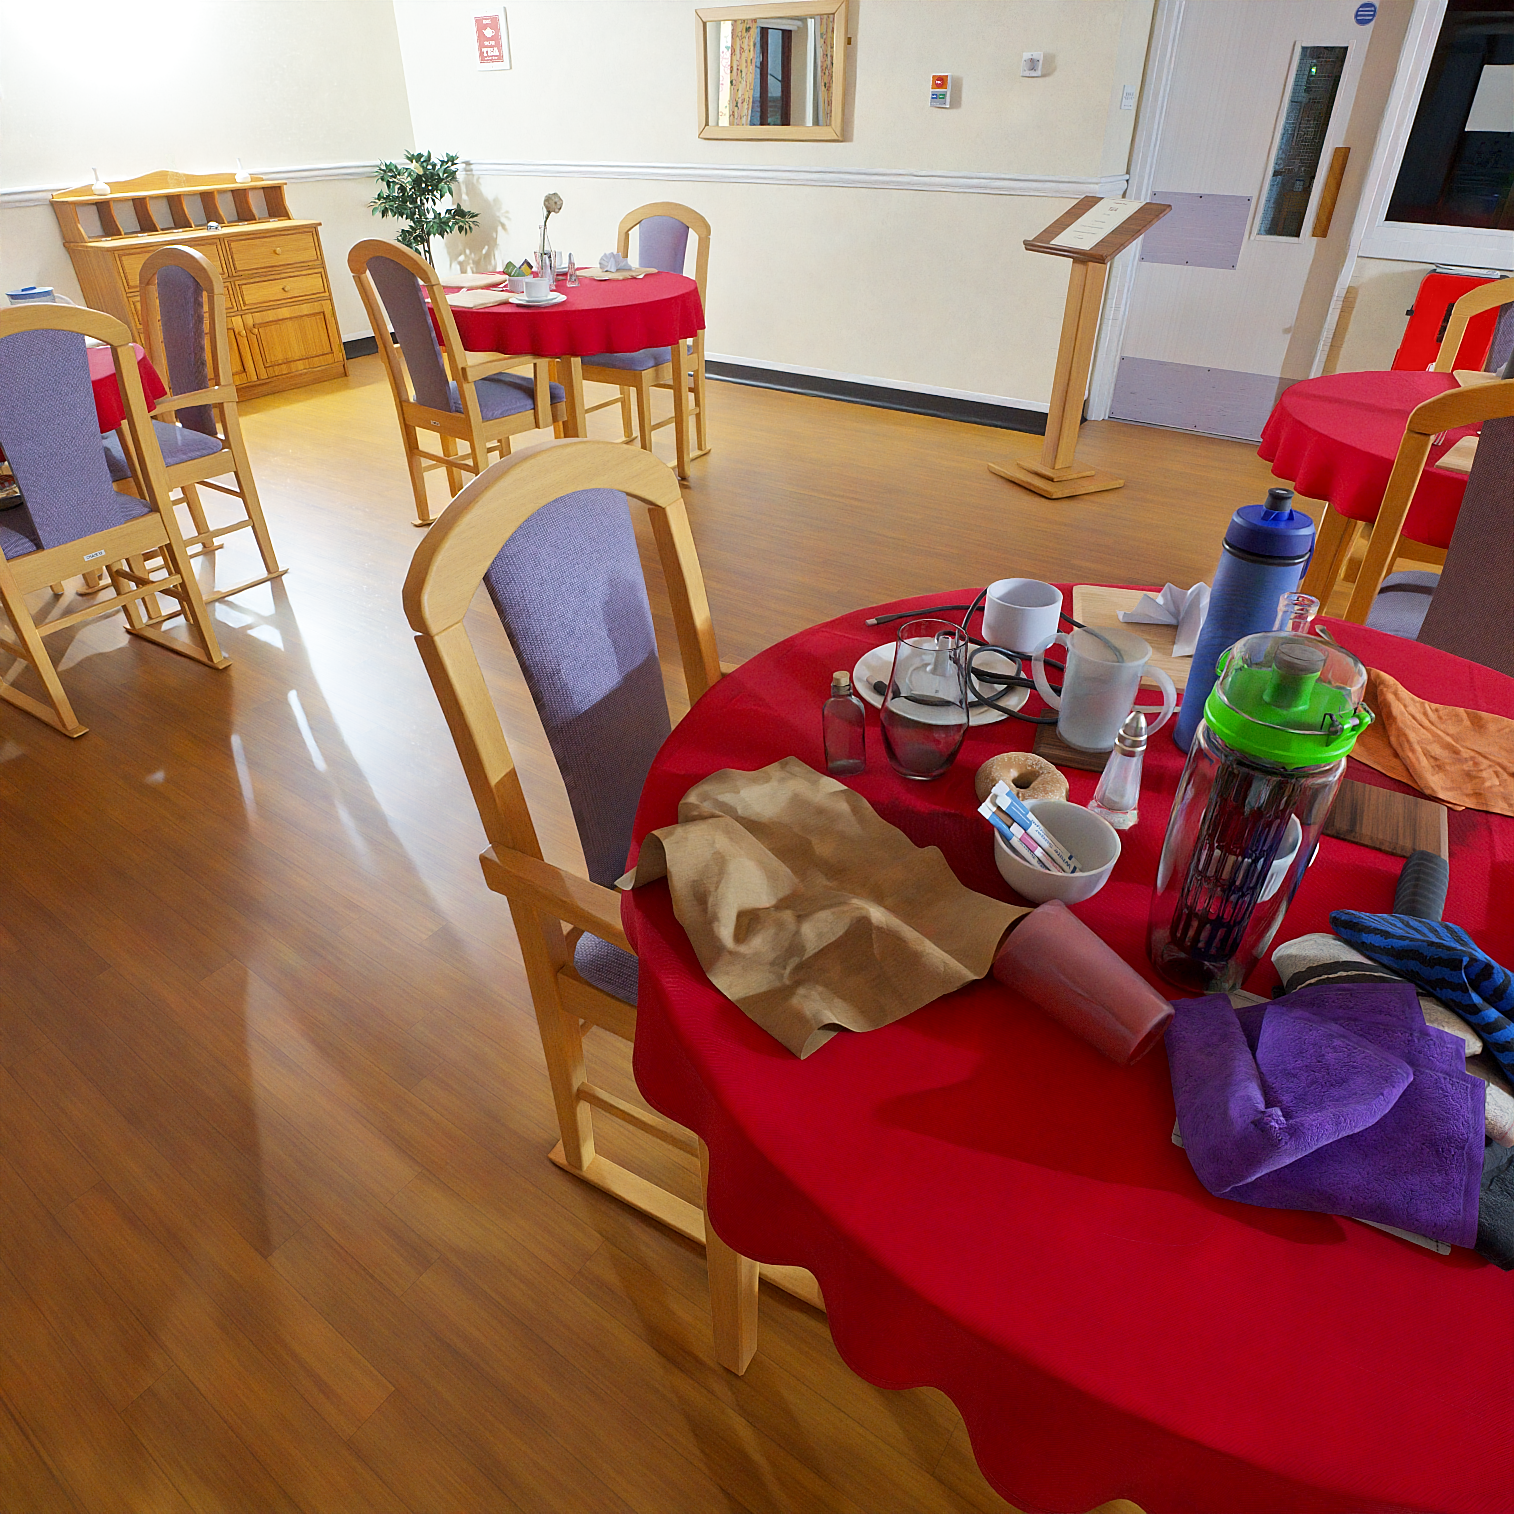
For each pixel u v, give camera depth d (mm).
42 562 2216
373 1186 1380
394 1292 1253
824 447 4349
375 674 2633
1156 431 4572
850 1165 582
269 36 5026
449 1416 1131
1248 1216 552
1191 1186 568
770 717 1009
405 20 5509
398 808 2130
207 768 2262
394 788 2192
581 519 1077
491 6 5140
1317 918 756
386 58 5581
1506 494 1488
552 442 1068
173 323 2870
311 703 2507
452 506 962
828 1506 1055
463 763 1009
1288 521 819
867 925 686
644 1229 1327
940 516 3617
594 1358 1187
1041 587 1131
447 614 939
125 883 1924
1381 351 3927
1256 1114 531
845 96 4317
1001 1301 513
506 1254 1297
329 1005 1662
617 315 3122
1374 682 1003
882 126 4288
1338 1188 534
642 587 1183
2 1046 1582
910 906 767
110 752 2320
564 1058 1234
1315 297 4034
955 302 4477
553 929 1126
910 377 4781
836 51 4215
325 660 2701
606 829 1182
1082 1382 479
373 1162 1412
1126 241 3281
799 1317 1228
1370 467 1787
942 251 4400
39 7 4196
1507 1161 560
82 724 2428
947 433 4533
